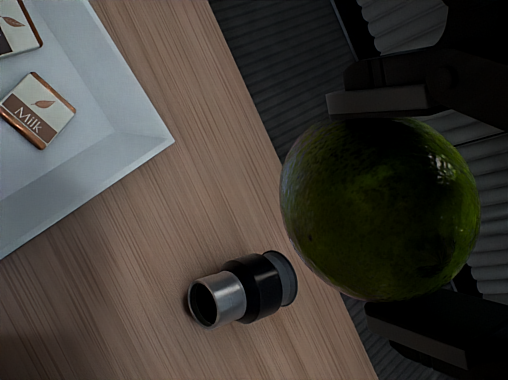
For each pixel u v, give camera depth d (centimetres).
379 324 17.1
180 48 44.2
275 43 165.0
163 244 40.4
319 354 46.9
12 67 36.0
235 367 42.1
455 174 15.5
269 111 159.1
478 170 167.9
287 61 166.6
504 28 12.1
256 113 47.5
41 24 37.6
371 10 170.5
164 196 41.1
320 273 16.7
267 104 159.2
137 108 39.4
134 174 40.0
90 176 36.7
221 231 43.4
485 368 14.0
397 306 17.2
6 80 35.7
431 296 17.4
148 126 39.6
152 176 40.8
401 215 14.8
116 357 37.0
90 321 36.5
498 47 12.3
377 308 17.4
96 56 38.6
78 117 38.0
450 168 15.5
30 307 34.5
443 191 15.1
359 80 15.7
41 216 34.2
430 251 15.0
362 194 15.1
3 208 34.0
